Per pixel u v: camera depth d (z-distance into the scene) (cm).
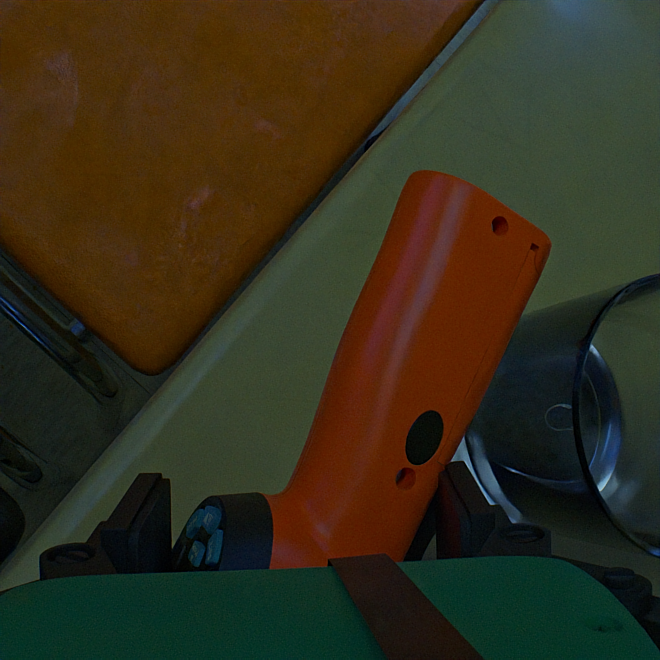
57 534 22.0
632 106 38.6
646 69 39.9
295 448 26.1
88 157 51.4
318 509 17.9
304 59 61.4
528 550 14.6
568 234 34.3
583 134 36.6
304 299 28.1
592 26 39.2
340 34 63.6
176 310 50.7
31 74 51.3
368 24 65.1
